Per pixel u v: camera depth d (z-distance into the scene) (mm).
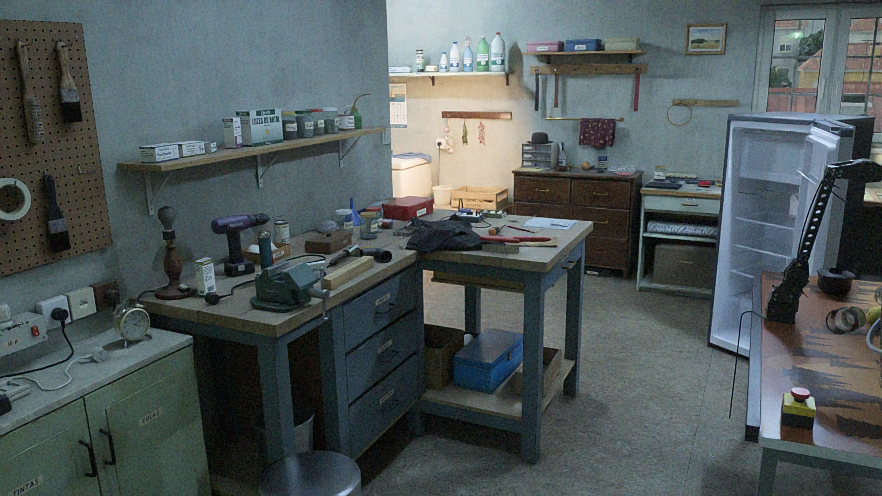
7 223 1788
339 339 2312
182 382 2051
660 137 5124
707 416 3122
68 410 1704
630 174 4964
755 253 3901
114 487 1857
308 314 2074
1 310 1754
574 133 5403
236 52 2536
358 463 2800
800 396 1569
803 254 2167
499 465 2770
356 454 2497
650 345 3933
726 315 3884
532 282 2574
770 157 3484
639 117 5155
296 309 2060
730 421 3072
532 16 5318
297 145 2611
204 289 2177
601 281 5122
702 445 2883
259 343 2010
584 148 5398
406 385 2819
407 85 5938
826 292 2491
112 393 1824
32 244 1858
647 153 5195
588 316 4409
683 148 5071
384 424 2675
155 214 2268
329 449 2413
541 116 5486
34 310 1905
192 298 2175
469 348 3075
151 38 2177
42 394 1701
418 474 2717
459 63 5530
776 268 3840
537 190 5219
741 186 3693
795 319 2247
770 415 1633
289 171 2899
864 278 4748
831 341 2061
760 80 4779
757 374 1859
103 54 2024
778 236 3822
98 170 2026
